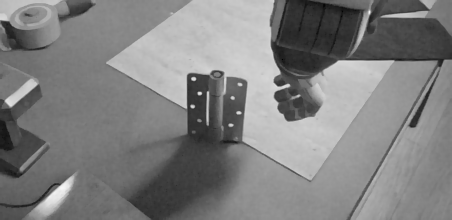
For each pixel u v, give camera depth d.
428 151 1.830
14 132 0.728
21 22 0.959
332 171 0.707
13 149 0.745
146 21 1.040
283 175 0.705
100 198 0.632
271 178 0.702
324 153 0.732
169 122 0.799
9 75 0.659
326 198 0.671
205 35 0.986
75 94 0.863
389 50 0.918
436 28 0.968
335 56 0.427
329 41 0.412
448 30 0.970
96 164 0.736
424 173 1.751
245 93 0.689
